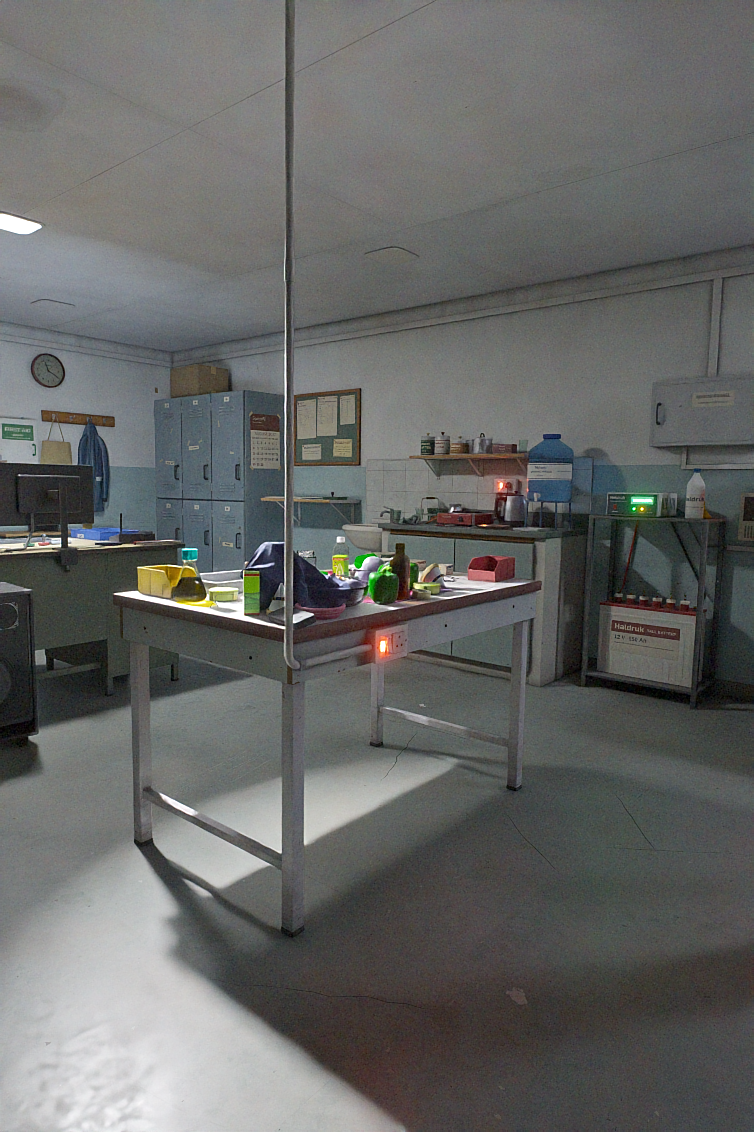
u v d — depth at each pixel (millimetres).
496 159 2658
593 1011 1472
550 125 2404
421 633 1971
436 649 4284
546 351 4267
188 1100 1245
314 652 1646
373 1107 1236
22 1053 1341
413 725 3225
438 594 2129
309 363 5537
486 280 4204
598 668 3927
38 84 2205
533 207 3105
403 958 1629
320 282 4300
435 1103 1246
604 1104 1250
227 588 1992
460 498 4732
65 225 3413
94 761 2750
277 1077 1296
